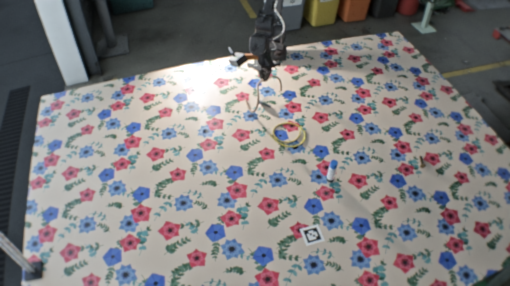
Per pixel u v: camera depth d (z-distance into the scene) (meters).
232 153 1.369
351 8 3.554
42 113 1.515
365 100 1.572
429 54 3.321
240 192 1.253
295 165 1.332
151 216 1.185
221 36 3.462
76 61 2.866
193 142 1.405
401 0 3.737
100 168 1.315
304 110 1.526
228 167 1.325
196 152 1.372
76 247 1.098
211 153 1.369
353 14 3.618
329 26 3.605
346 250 1.106
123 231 1.144
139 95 1.589
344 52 1.813
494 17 3.930
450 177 1.291
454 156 1.359
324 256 1.094
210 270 1.063
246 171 1.314
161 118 1.492
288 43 3.384
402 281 1.031
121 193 1.243
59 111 1.523
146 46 3.361
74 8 2.628
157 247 1.110
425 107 1.547
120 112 1.516
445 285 1.015
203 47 3.337
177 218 1.182
